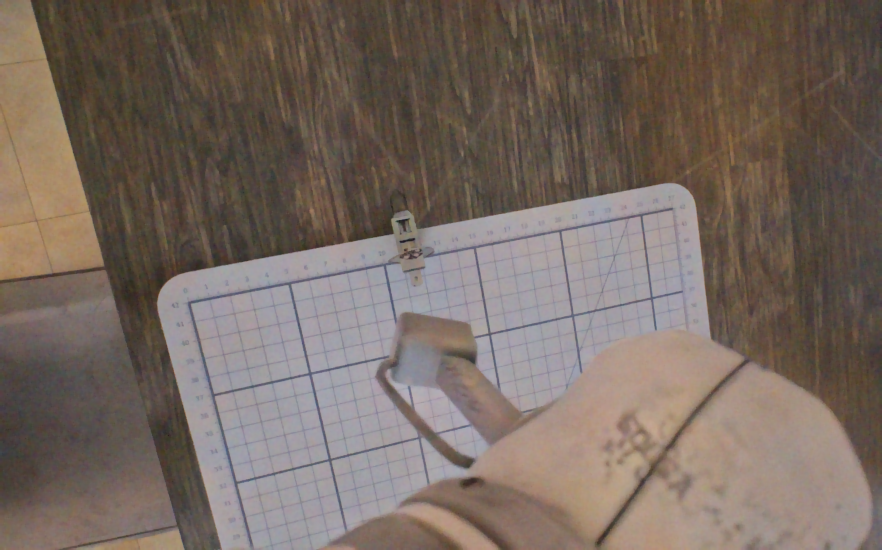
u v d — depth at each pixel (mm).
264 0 202
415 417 104
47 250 839
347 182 216
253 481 220
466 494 63
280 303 214
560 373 239
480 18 217
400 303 222
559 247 232
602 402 74
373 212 219
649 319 244
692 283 245
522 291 231
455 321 136
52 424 627
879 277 267
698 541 56
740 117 243
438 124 219
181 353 209
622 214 235
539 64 224
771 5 240
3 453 621
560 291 234
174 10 197
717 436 62
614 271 238
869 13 249
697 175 243
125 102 198
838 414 272
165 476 216
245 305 211
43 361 618
